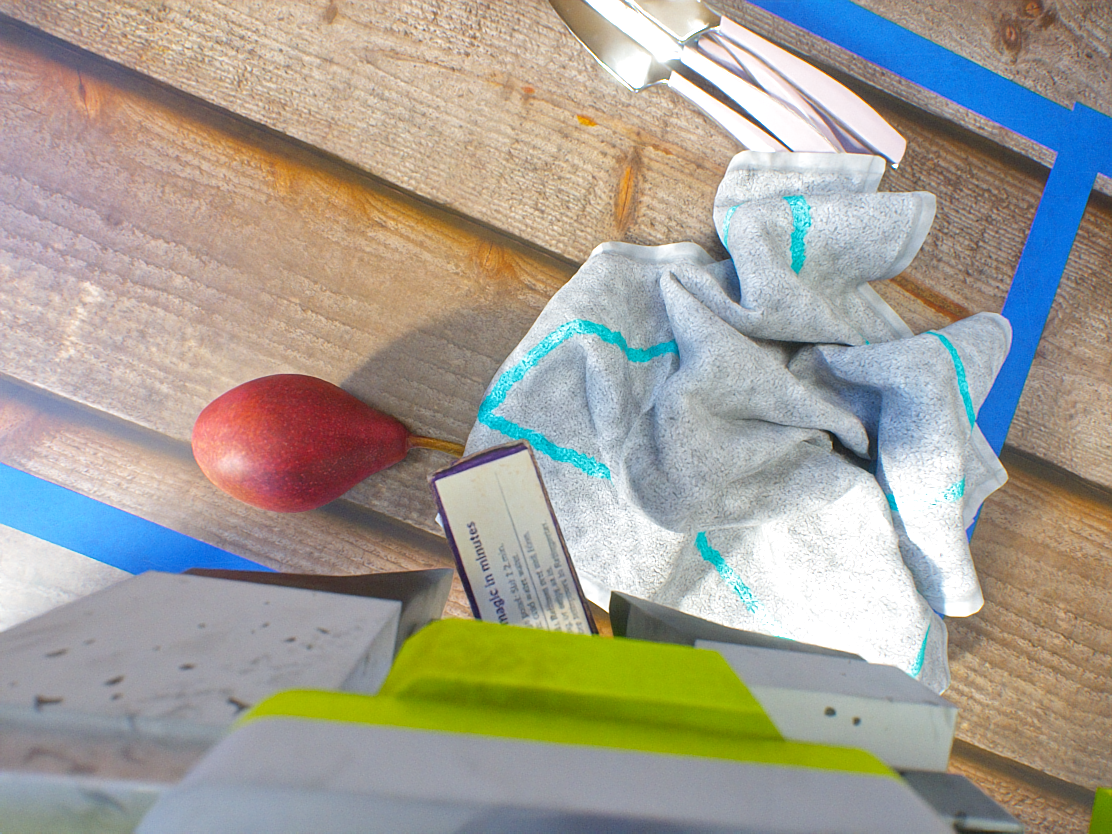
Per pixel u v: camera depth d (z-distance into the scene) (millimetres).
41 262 231
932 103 265
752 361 183
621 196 251
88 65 234
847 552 215
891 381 194
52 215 231
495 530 102
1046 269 267
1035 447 264
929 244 263
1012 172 267
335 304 240
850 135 239
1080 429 266
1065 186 269
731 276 239
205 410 181
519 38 249
